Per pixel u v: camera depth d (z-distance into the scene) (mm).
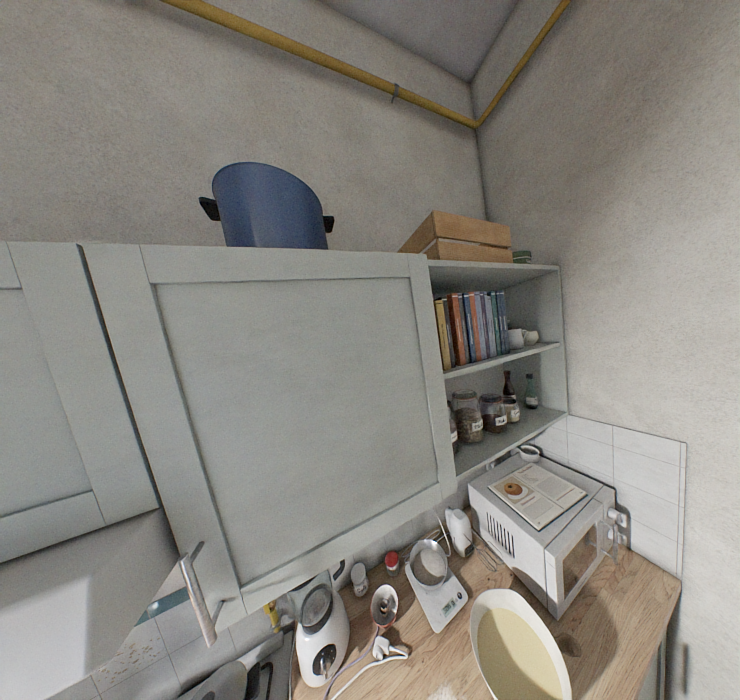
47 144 425
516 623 537
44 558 226
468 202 964
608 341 675
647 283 570
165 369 279
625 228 589
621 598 592
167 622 533
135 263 262
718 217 450
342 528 406
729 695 557
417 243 616
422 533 900
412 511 469
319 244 450
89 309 246
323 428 384
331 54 673
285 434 356
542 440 958
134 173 485
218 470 315
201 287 299
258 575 343
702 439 530
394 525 449
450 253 554
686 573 598
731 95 408
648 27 481
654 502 633
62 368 238
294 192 399
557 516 646
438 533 894
